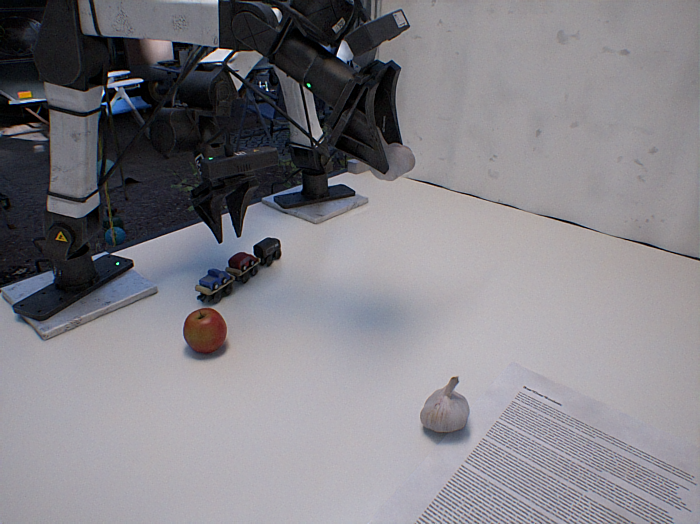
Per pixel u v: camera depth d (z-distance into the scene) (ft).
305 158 3.736
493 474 1.768
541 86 3.635
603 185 3.586
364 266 3.132
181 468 1.758
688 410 2.065
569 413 2.042
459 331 2.541
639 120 3.276
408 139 4.540
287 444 1.870
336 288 2.888
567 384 2.201
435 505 1.653
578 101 3.506
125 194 11.045
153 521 1.573
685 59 3.002
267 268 3.078
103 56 2.232
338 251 3.307
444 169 4.439
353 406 2.056
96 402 2.030
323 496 1.676
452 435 1.927
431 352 2.384
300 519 1.598
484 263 3.207
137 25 2.041
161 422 1.947
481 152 4.143
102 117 2.415
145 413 1.986
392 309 2.707
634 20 3.122
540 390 2.162
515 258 3.280
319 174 3.883
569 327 2.593
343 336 2.481
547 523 1.599
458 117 4.154
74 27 1.986
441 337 2.493
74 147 2.294
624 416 2.030
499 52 3.758
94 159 2.418
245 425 1.948
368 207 4.013
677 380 2.234
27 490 1.651
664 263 3.269
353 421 1.982
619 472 1.781
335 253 3.280
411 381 2.200
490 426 1.972
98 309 2.552
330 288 2.886
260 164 2.586
